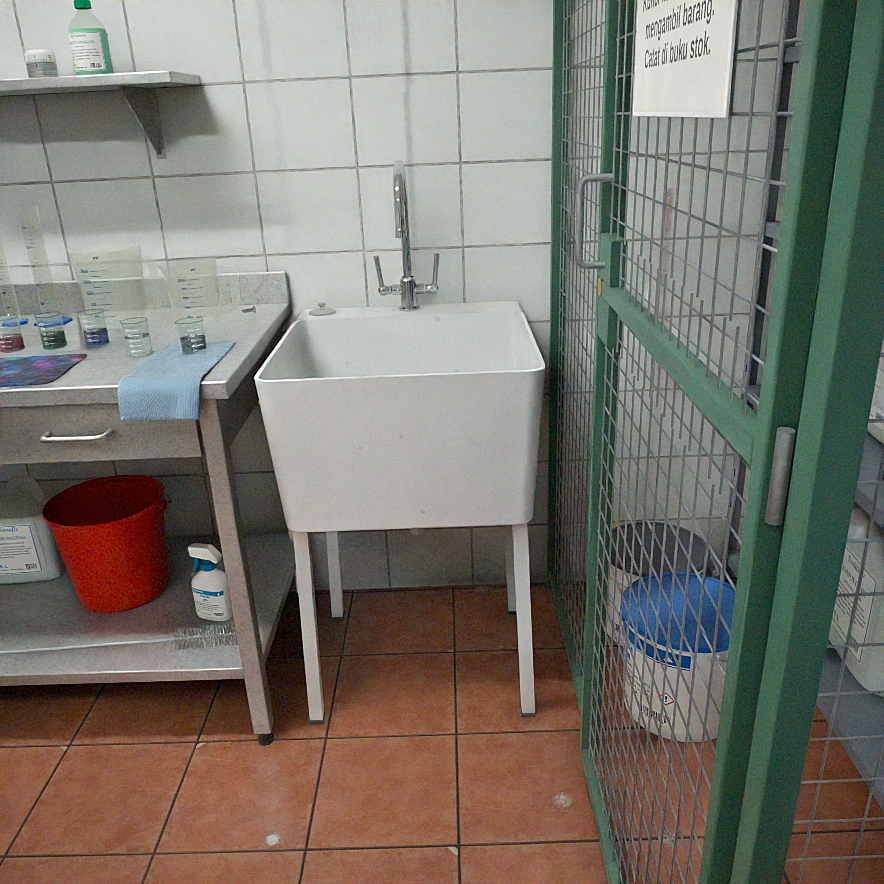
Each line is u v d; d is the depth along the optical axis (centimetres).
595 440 138.5
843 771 165.3
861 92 48.2
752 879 73.5
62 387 143.7
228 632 177.5
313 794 165.8
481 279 201.0
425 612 225.0
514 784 166.1
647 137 98.0
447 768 171.0
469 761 172.5
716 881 80.7
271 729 178.3
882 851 147.1
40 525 200.8
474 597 230.9
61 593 201.1
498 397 150.1
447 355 195.8
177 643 178.7
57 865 151.8
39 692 199.2
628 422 216.4
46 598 199.2
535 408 151.7
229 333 175.1
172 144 188.2
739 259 199.1
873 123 47.8
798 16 177.7
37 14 177.2
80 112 185.3
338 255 198.6
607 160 120.4
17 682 172.3
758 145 188.5
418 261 199.2
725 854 79.2
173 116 185.7
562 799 161.7
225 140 187.9
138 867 150.8
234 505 155.8
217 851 153.7
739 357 209.2
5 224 195.3
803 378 59.5
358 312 197.3
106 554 183.8
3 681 172.2
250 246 197.6
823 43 50.6
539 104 184.9
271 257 198.7
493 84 183.2
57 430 149.9
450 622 220.1
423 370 197.1
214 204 193.6
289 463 156.2
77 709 192.9
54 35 178.9
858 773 164.6
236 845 154.7
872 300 52.1
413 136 187.7
